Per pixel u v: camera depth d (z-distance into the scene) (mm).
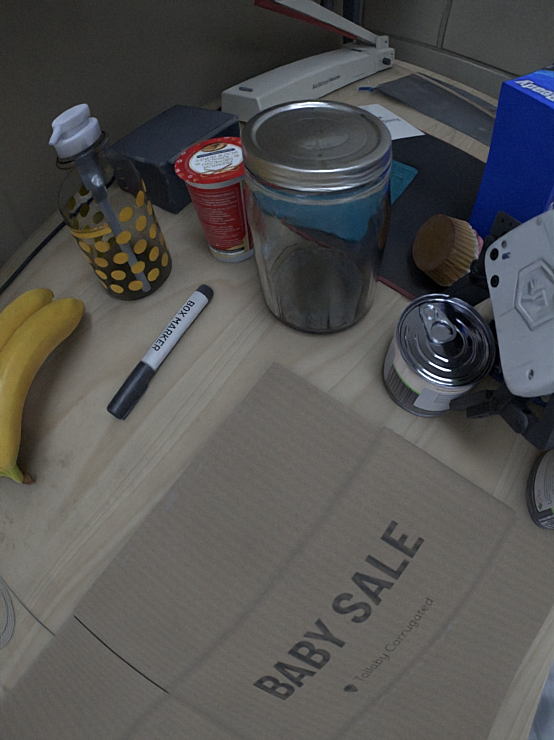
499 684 197
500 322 218
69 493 300
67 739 193
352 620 244
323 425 308
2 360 254
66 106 359
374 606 247
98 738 194
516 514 272
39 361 285
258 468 296
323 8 393
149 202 315
